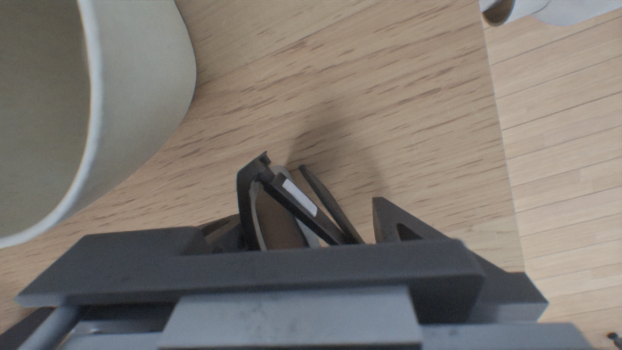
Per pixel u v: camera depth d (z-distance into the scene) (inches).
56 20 3.73
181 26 2.87
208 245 2.33
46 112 3.74
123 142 2.03
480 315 2.23
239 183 2.80
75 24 3.89
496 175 4.24
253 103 4.28
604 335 45.99
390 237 2.97
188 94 3.25
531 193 39.19
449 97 3.93
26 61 3.64
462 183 4.34
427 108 4.02
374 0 3.63
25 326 5.85
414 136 4.18
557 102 34.83
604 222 39.43
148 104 2.16
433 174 4.35
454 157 4.22
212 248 2.39
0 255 6.10
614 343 44.85
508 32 32.86
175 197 5.05
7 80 3.49
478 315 2.23
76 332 2.10
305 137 4.38
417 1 3.58
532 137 36.60
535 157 37.44
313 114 4.24
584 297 43.96
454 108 3.97
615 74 33.09
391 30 3.73
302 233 4.78
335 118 4.22
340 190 4.62
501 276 2.33
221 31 3.98
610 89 33.68
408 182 4.44
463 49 3.71
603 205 38.61
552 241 41.32
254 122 4.39
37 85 3.74
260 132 4.43
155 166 4.87
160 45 2.20
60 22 3.77
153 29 2.09
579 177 37.68
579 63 33.12
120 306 2.04
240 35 3.97
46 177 3.19
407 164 4.34
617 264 41.40
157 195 5.08
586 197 38.50
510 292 2.19
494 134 4.03
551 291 44.27
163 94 2.38
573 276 42.91
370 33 3.77
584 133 35.71
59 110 3.86
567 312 45.28
